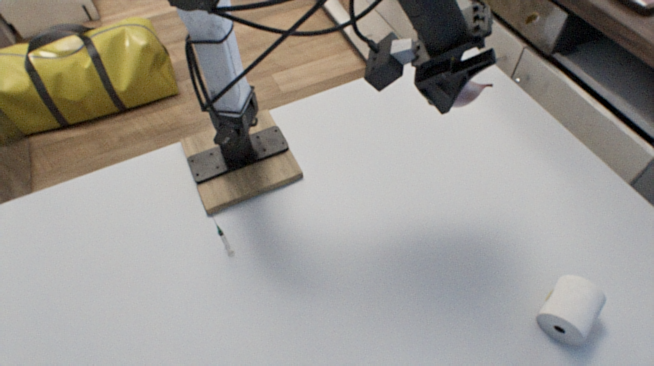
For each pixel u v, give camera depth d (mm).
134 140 1884
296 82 2069
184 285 713
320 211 789
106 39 1774
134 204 812
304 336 657
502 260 719
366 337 653
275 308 685
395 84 983
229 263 734
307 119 927
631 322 652
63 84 1775
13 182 1604
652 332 643
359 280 707
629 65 964
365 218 776
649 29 773
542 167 830
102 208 810
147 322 679
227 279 717
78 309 695
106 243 765
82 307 697
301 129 911
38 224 794
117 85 1839
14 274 736
